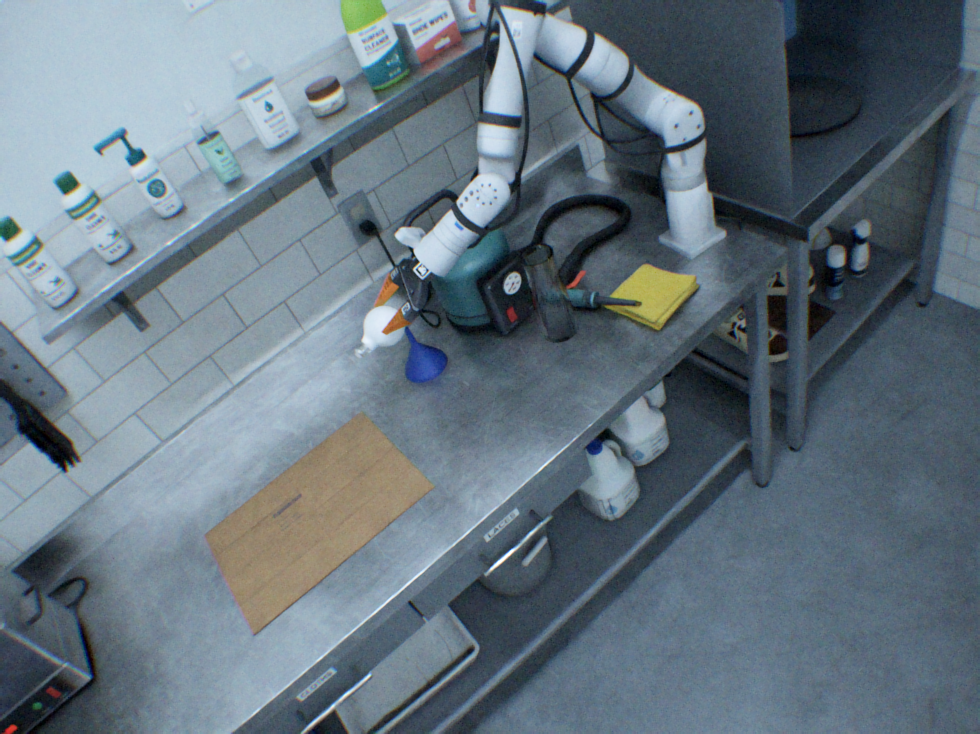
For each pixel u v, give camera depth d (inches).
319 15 49.33
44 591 54.61
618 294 57.14
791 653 66.95
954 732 56.46
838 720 61.04
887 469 77.11
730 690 66.44
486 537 49.73
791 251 61.47
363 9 44.61
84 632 50.11
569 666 73.42
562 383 53.05
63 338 48.00
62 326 39.87
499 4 40.34
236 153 49.30
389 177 59.28
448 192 58.54
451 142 61.44
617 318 56.11
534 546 66.02
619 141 51.36
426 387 57.37
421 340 61.78
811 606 69.53
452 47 50.64
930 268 85.92
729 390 92.29
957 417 78.39
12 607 42.54
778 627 69.21
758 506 79.46
